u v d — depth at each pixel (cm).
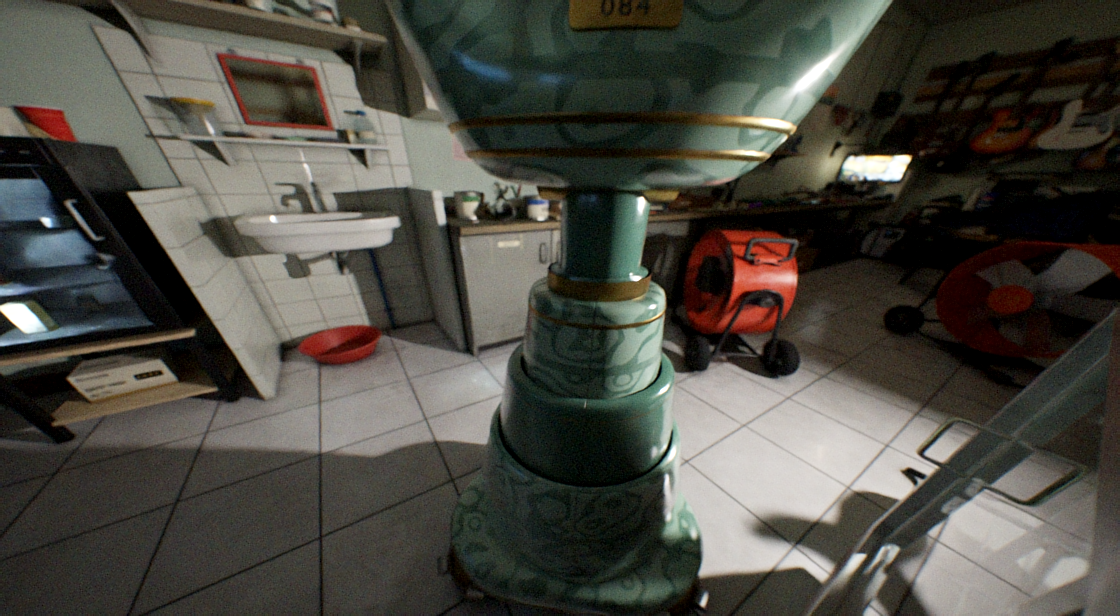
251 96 115.1
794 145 283.2
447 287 144.2
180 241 94.4
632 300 37.5
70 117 99.6
